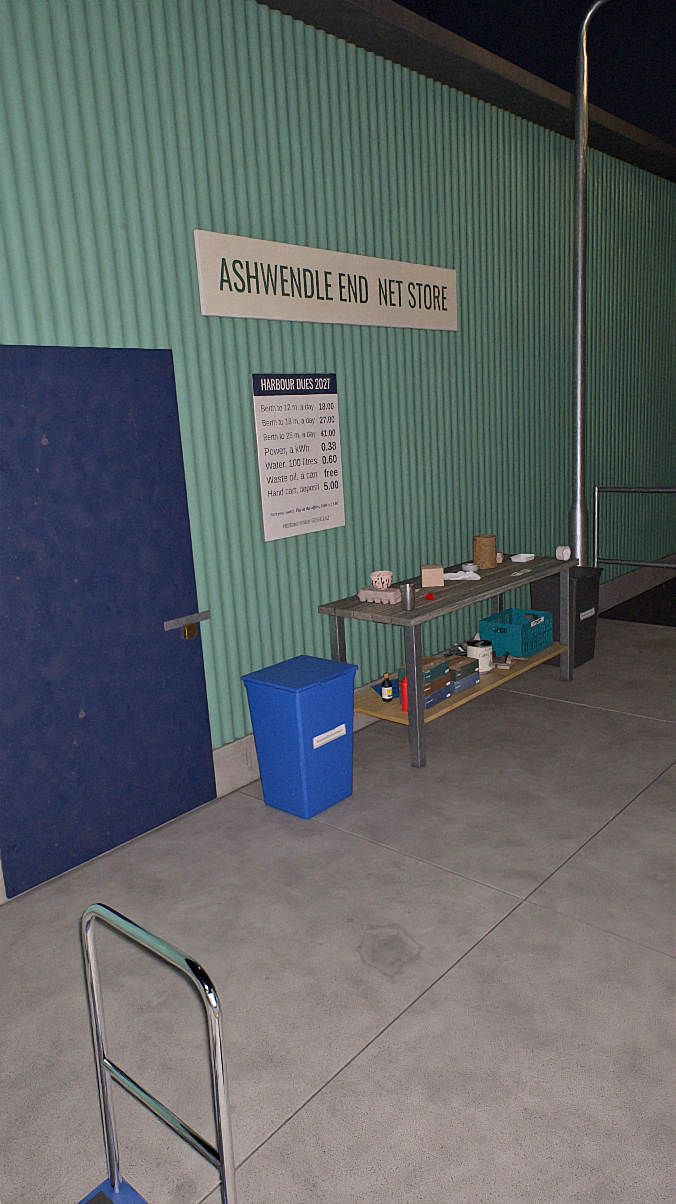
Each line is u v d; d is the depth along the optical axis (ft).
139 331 11.320
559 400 20.402
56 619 10.654
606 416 22.341
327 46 13.447
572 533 19.368
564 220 19.584
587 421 21.613
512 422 18.750
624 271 22.259
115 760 11.538
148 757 11.954
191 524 12.309
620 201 21.707
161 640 11.921
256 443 12.962
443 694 14.621
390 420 15.506
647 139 20.476
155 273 11.408
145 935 5.003
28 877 10.726
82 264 10.598
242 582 13.118
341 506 14.566
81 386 10.601
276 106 12.743
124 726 11.593
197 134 11.715
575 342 18.506
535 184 18.529
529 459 19.510
